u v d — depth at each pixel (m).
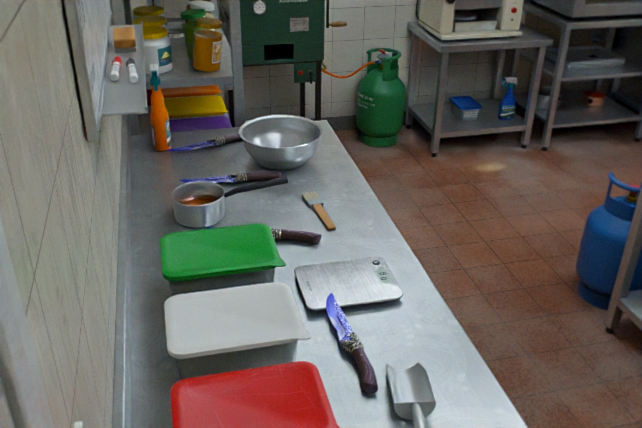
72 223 0.912
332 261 1.656
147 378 1.301
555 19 3.995
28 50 0.734
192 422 1.060
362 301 1.489
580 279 2.921
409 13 4.267
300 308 1.494
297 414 1.076
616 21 3.956
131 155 2.168
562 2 3.943
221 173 2.064
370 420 1.216
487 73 4.601
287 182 1.842
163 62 2.387
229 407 1.088
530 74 4.683
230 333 1.245
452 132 4.142
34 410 0.528
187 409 1.083
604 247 2.745
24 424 0.515
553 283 3.052
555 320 2.823
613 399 2.437
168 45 2.387
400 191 3.801
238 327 1.260
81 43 1.074
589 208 3.656
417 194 3.772
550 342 2.703
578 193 3.805
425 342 1.401
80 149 1.082
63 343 0.751
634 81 4.912
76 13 1.051
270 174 2.012
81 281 0.936
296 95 4.355
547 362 2.602
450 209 3.629
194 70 2.441
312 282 1.548
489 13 4.081
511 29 3.980
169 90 2.982
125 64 1.522
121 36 1.603
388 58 4.050
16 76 0.657
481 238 3.378
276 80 4.275
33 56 0.760
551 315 2.852
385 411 1.235
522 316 2.844
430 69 4.487
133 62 1.486
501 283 3.047
